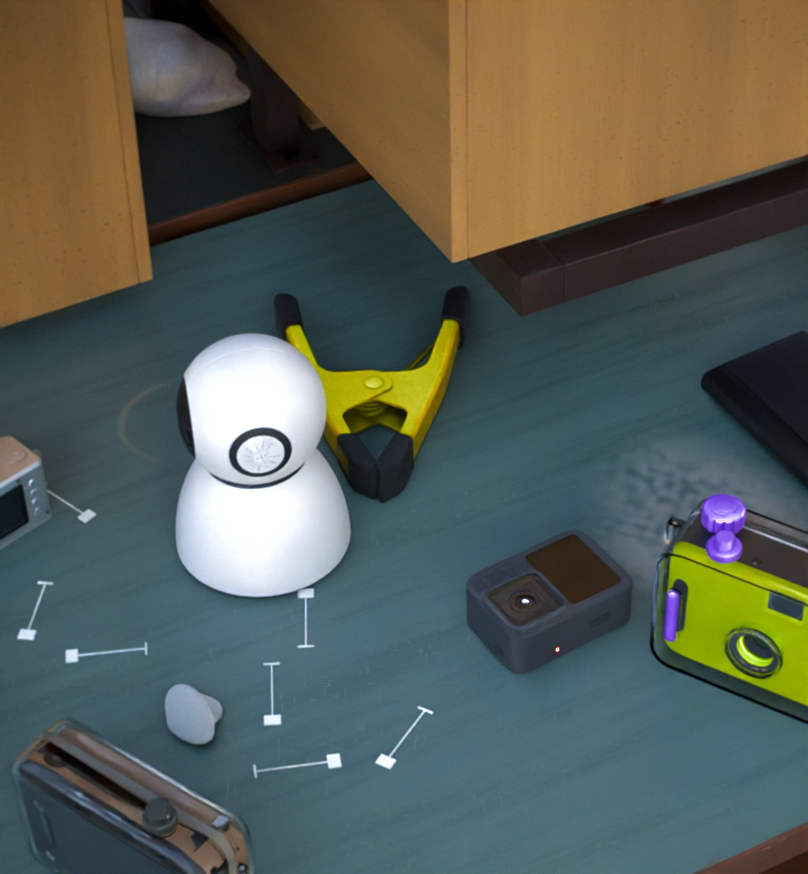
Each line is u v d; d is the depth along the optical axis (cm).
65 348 120.4
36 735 98.3
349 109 108.9
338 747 98.0
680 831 94.4
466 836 94.1
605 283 109.1
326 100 111.5
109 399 116.9
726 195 111.8
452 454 113.5
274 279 125.3
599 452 113.7
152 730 98.7
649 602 105.2
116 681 101.0
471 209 101.8
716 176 108.7
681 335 121.4
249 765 97.1
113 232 118.5
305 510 103.5
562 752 97.9
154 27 137.1
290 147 134.5
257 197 132.4
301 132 137.6
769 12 103.4
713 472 112.5
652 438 114.6
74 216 116.4
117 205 117.4
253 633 103.5
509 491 111.3
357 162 134.9
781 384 115.1
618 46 100.0
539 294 107.2
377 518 109.7
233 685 100.9
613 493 111.2
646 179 106.4
